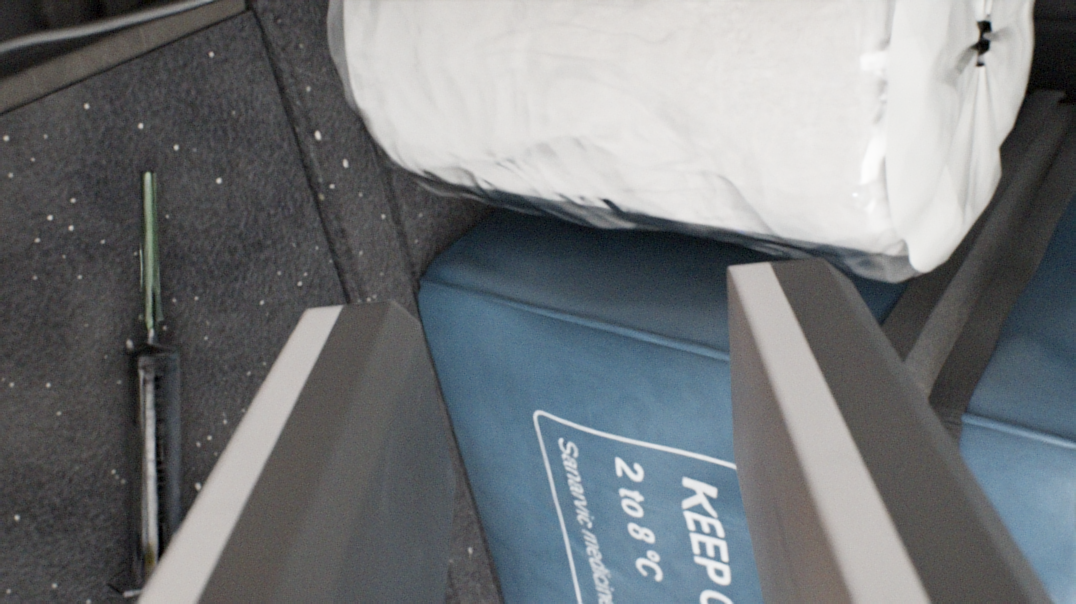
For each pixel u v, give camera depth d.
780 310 0.066
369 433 0.061
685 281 0.425
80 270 0.352
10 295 0.333
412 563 0.066
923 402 0.057
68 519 0.364
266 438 0.060
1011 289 0.376
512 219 0.514
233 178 0.396
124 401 0.375
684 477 0.427
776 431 0.058
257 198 0.407
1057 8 0.567
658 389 0.410
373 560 0.057
